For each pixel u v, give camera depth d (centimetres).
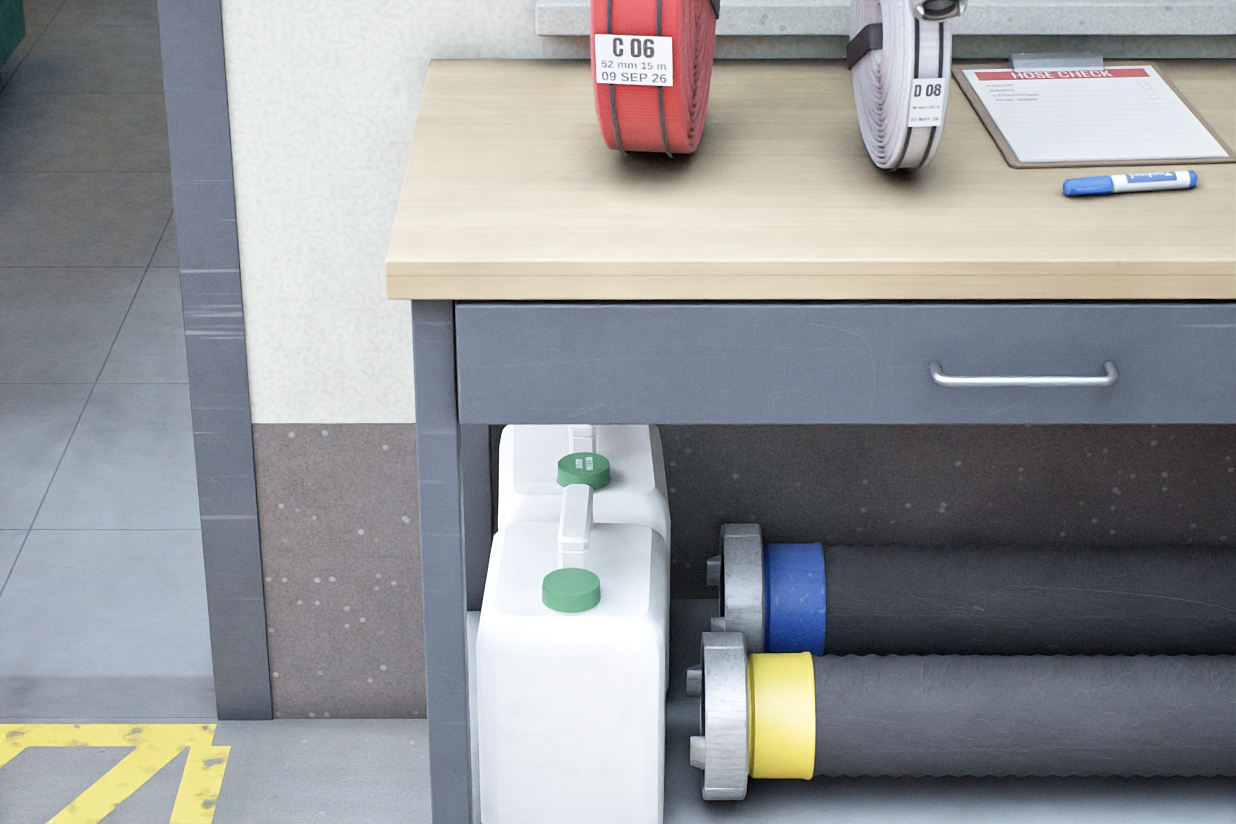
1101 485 295.1
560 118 252.4
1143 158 239.9
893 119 228.2
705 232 223.6
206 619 332.2
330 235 281.3
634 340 221.6
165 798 294.3
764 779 262.9
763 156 242.0
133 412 390.5
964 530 297.9
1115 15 265.1
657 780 249.1
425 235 223.1
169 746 304.2
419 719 309.8
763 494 295.8
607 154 242.6
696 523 297.5
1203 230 223.9
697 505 296.4
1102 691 252.4
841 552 276.4
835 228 224.5
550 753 247.5
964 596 272.9
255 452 293.4
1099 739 251.7
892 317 220.5
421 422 227.1
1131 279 218.5
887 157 232.2
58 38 571.5
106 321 423.1
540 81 263.4
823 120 251.7
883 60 231.4
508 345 221.8
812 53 271.7
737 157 241.7
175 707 312.4
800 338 221.5
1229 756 252.7
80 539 352.6
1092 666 254.6
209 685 317.1
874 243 221.2
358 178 278.3
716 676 250.5
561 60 270.1
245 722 309.3
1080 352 222.0
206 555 299.1
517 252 219.3
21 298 432.3
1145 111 252.3
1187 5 264.6
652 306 220.1
